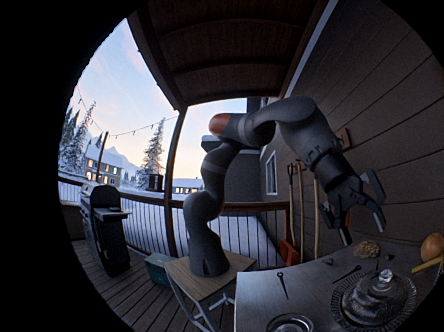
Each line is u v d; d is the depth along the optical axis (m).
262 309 0.127
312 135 0.215
